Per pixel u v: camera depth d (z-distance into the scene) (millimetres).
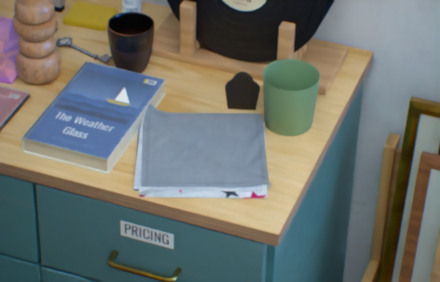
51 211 2108
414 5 2309
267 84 2115
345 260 2697
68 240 2132
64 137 2092
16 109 2195
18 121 2173
